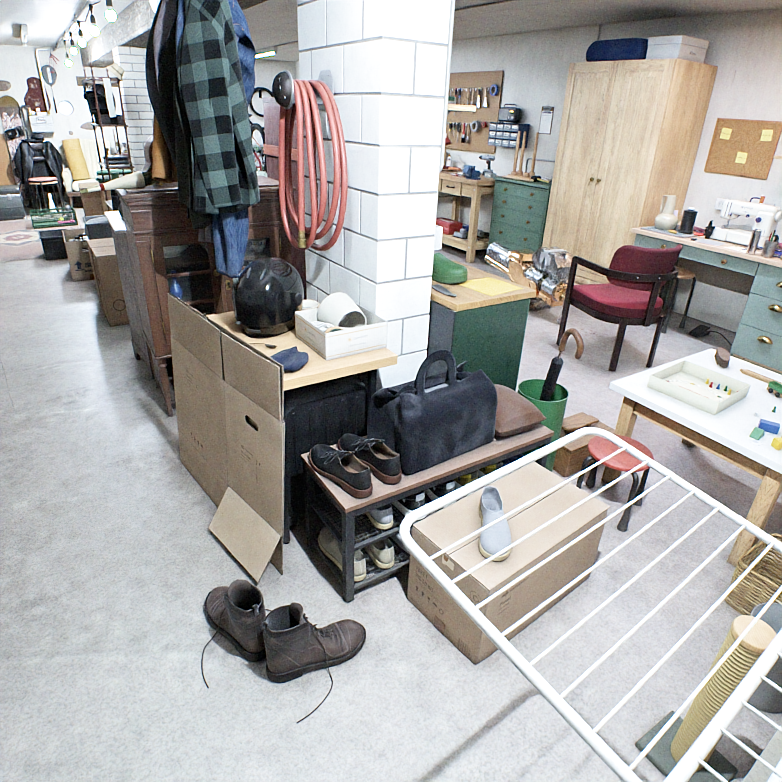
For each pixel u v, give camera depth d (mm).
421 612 1791
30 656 1585
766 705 1492
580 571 1867
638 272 3298
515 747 1411
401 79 1688
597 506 1801
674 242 3918
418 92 1737
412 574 1771
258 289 1932
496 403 1900
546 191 5117
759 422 1962
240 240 2137
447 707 1506
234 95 1793
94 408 2910
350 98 1828
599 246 4626
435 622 1734
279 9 4687
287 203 2167
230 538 1985
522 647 1689
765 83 3771
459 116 6503
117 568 1913
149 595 1814
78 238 4970
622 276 3306
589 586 1921
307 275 2467
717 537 2167
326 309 1993
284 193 2144
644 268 3277
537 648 1687
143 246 2433
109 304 3902
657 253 3211
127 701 1480
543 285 4361
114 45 5473
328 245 2055
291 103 1866
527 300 2209
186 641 1663
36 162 8148
